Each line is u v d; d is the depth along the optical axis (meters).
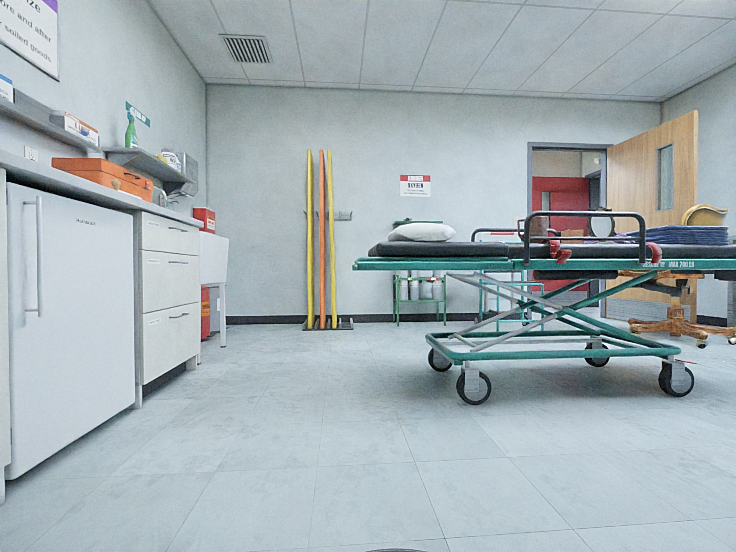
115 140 2.223
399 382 1.818
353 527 0.789
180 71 3.142
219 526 0.793
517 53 3.242
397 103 3.919
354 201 3.893
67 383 1.081
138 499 0.887
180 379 1.877
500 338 1.608
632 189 3.770
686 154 3.198
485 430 1.268
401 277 3.677
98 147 1.954
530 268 1.503
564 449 1.130
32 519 0.815
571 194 5.380
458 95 3.977
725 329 2.699
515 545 0.735
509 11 2.714
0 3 1.454
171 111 2.972
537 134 4.062
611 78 3.665
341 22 2.832
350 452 1.117
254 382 1.824
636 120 4.164
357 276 3.907
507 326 3.627
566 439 1.197
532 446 1.151
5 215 0.862
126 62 2.340
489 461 1.061
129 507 0.857
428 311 3.980
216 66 3.434
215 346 2.702
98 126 2.065
